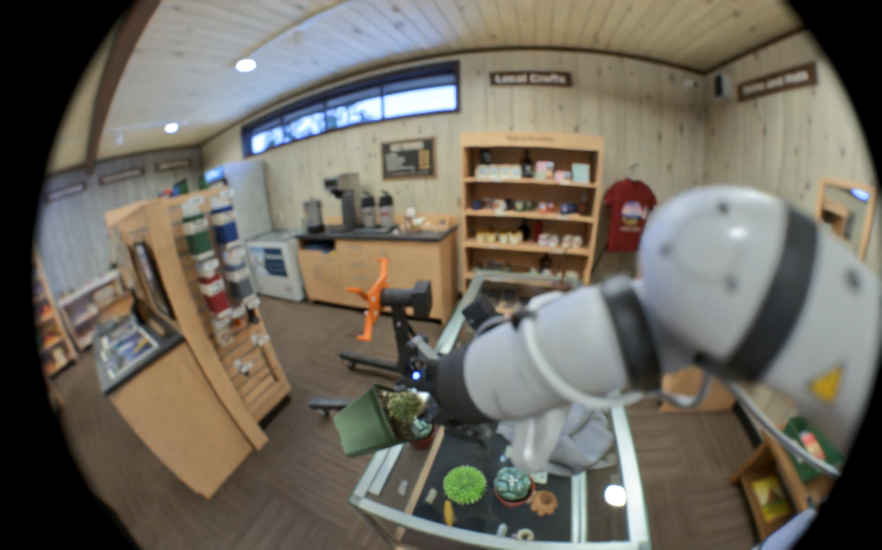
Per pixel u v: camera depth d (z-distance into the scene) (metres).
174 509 0.598
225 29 0.888
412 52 2.062
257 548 0.638
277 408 1.484
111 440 0.696
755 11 0.430
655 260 0.090
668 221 0.086
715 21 0.736
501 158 2.415
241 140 3.105
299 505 0.934
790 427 0.517
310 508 0.934
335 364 2.059
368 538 0.843
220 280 0.975
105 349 0.597
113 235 1.105
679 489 0.880
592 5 1.096
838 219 0.463
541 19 1.409
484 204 2.358
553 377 0.130
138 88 0.871
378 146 2.686
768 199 0.055
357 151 2.766
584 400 0.124
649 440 1.241
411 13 1.359
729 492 0.719
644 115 1.884
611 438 0.444
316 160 2.938
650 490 0.939
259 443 1.207
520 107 2.193
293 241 2.888
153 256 0.712
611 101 1.932
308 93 2.601
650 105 1.824
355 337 2.439
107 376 0.466
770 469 0.627
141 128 1.541
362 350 2.255
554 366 0.135
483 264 2.865
